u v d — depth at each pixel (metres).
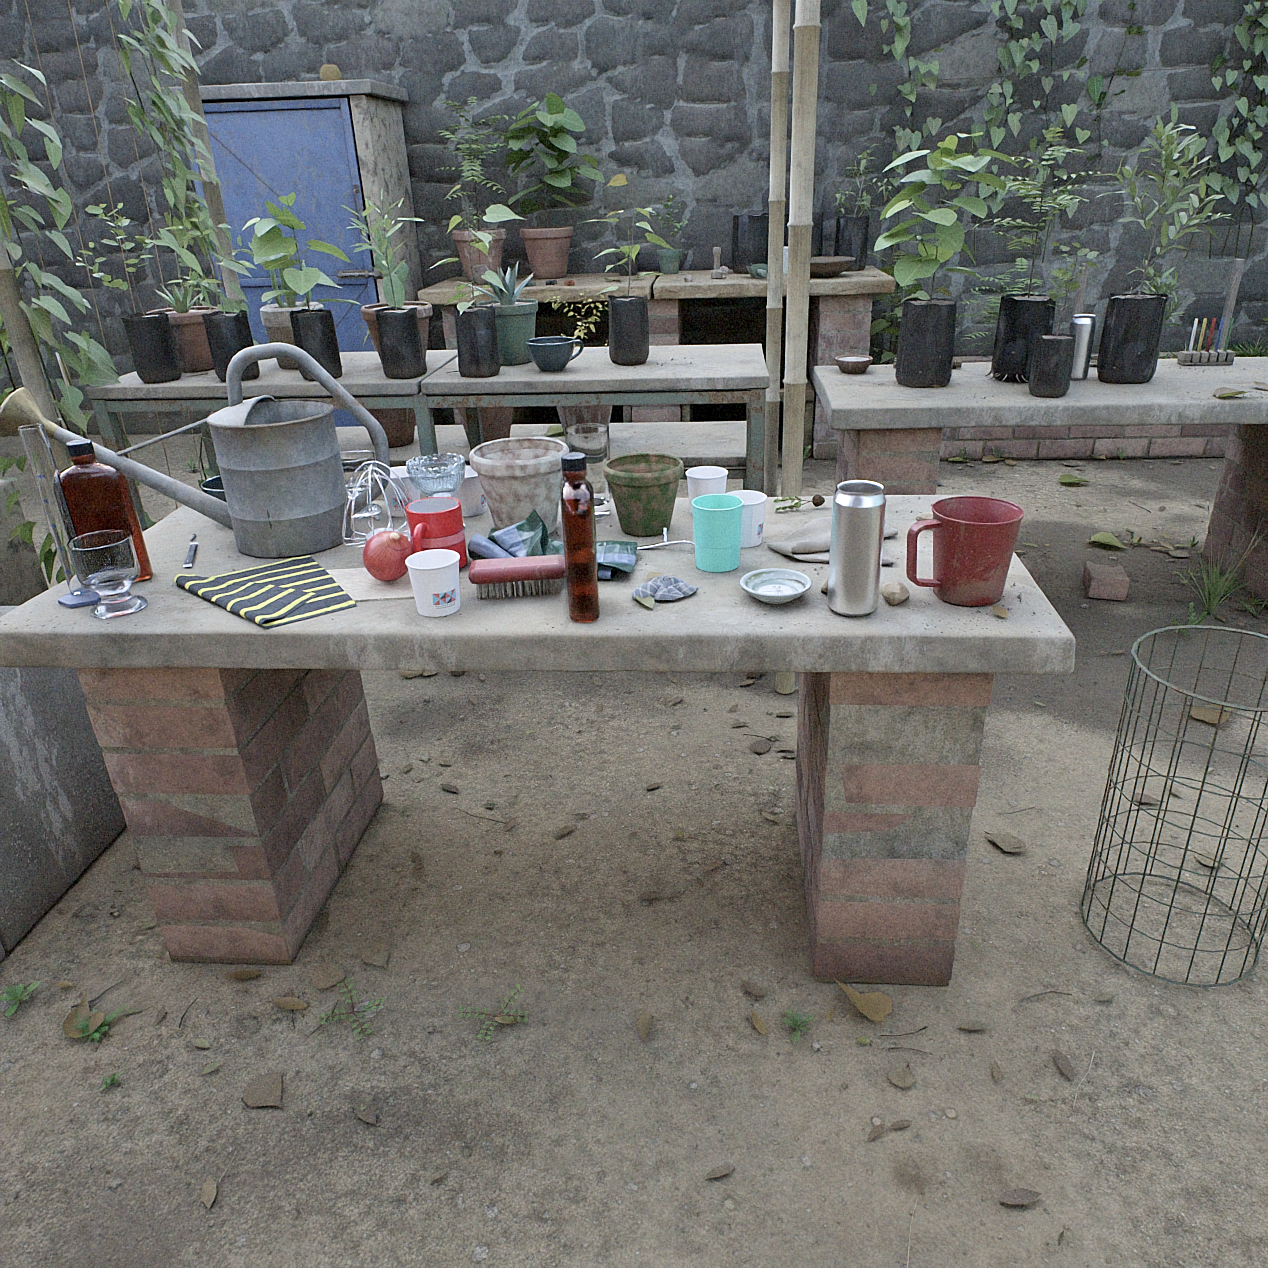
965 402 2.435
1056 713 2.242
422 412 2.202
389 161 4.146
